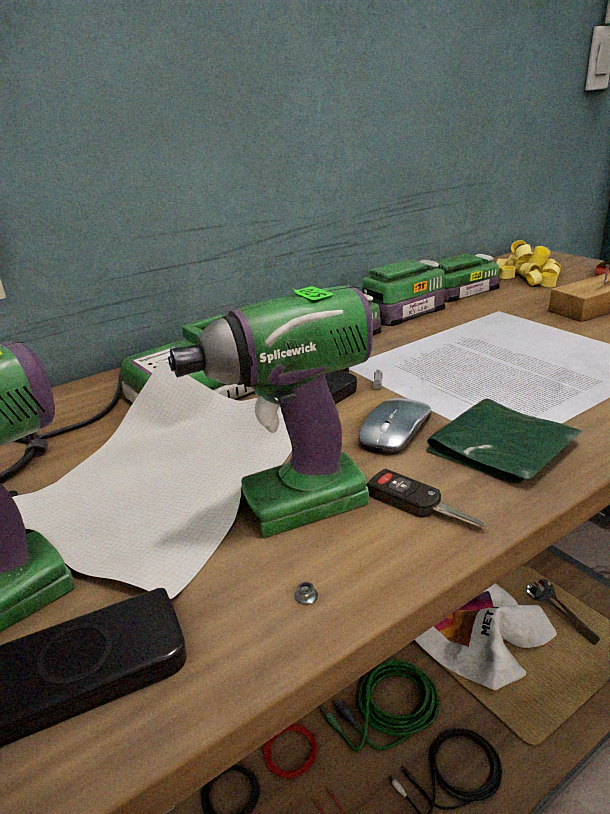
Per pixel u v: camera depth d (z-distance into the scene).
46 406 0.417
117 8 0.711
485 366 0.791
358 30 0.902
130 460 0.640
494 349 0.838
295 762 1.031
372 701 1.106
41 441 0.663
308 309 0.453
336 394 0.718
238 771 1.023
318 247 1.002
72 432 0.703
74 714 0.376
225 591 0.463
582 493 0.542
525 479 0.566
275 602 0.450
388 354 0.846
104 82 0.731
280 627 0.429
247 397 0.755
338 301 0.462
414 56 0.977
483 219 1.212
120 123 0.758
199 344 0.453
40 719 0.365
